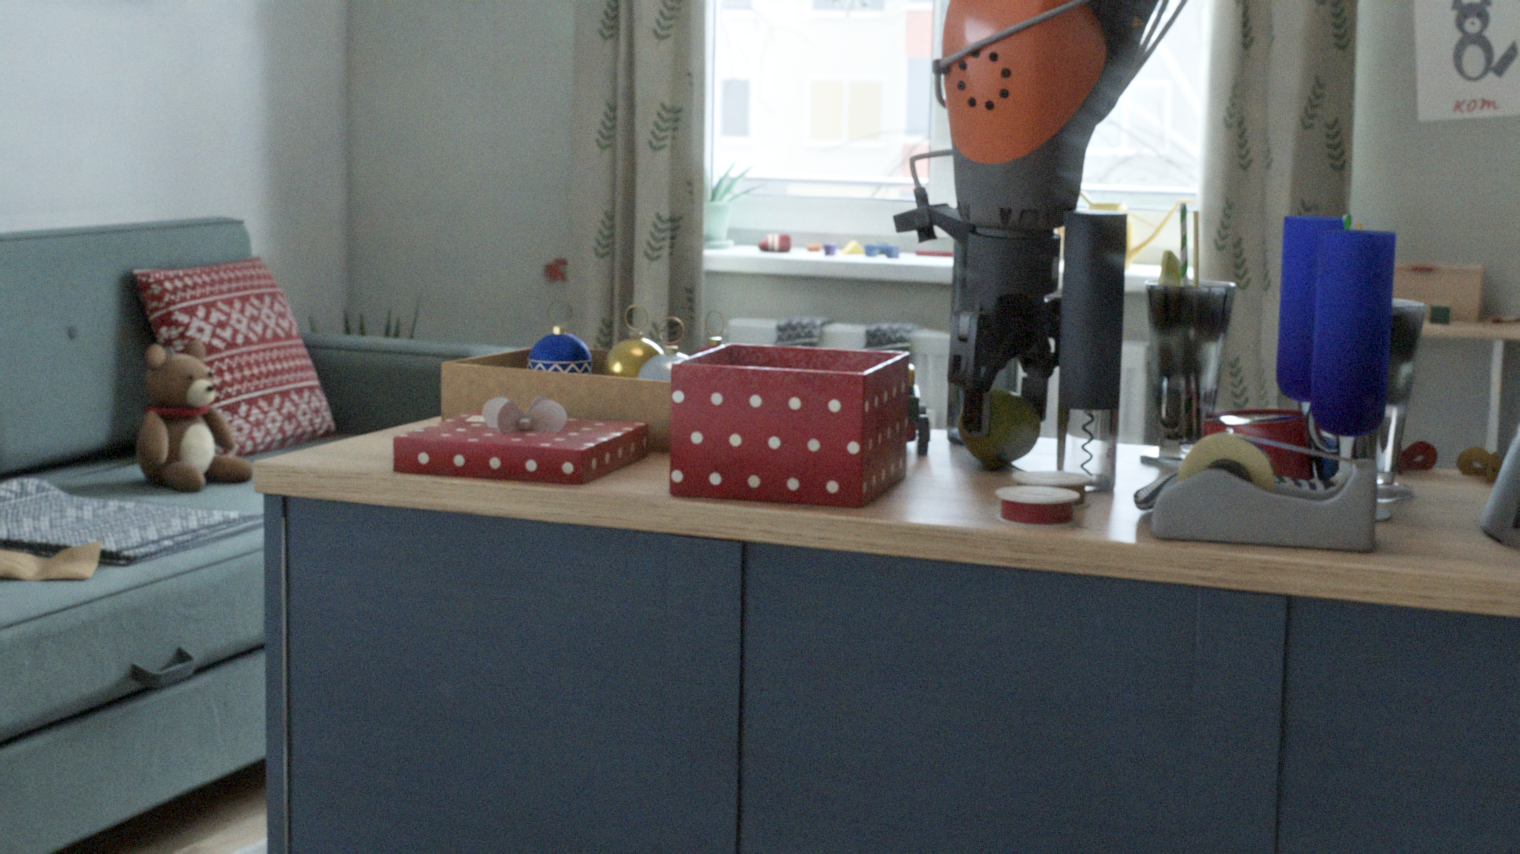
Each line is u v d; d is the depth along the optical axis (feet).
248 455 14.348
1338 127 14.695
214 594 11.320
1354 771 5.127
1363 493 5.164
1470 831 5.046
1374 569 5.044
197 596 11.191
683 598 5.694
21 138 14.275
